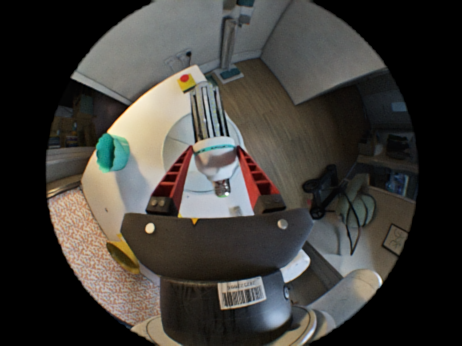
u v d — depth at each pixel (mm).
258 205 78
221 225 52
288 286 1473
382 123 1064
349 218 695
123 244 422
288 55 704
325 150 1409
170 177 94
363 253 414
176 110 423
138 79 532
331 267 662
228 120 234
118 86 416
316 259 1103
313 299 819
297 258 256
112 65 203
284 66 884
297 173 1383
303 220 56
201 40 505
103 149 318
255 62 1070
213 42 583
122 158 359
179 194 87
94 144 803
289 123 1264
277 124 1247
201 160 134
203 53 692
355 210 629
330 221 1182
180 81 354
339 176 1554
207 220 54
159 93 392
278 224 54
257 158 1278
